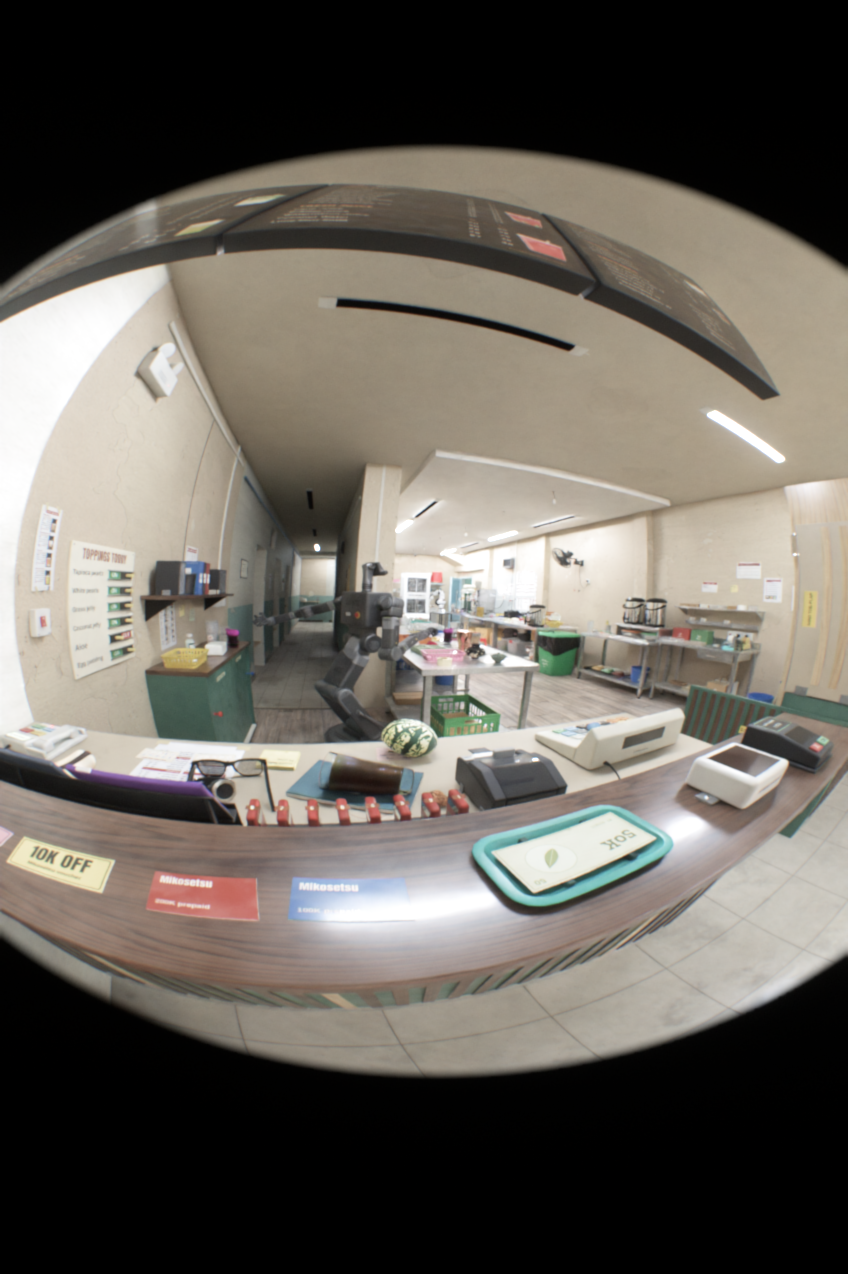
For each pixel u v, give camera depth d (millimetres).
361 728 1956
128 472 985
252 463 2906
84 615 844
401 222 162
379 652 1868
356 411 2004
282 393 1666
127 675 1139
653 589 4144
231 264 447
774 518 2460
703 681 3329
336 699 1862
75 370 408
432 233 180
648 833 237
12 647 497
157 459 1188
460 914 158
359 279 700
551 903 157
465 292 805
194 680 1376
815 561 1025
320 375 1500
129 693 1135
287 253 459
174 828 218
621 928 124
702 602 3424
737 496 2834
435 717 2239
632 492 3295
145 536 1265
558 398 1708
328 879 193
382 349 1274
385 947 118
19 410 305
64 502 660
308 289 729
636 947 453
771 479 2202
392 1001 238
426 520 5462
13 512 450
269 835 244
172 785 295
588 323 926
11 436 330
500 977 284
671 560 3845
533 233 219
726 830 216
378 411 2015
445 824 293
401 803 387
